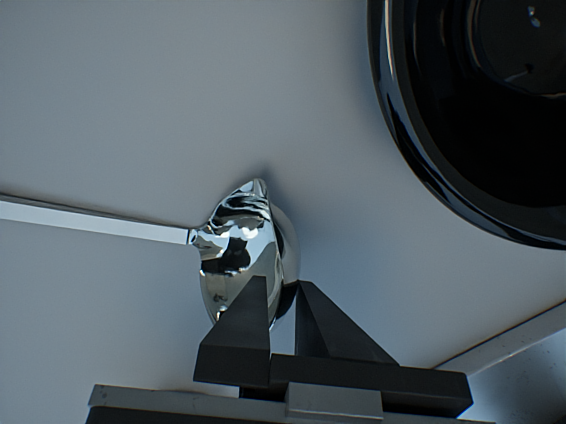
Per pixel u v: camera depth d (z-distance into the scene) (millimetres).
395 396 105
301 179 227
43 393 271
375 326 259
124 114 214
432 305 255
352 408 99
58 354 261
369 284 249
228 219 225
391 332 261
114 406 98
